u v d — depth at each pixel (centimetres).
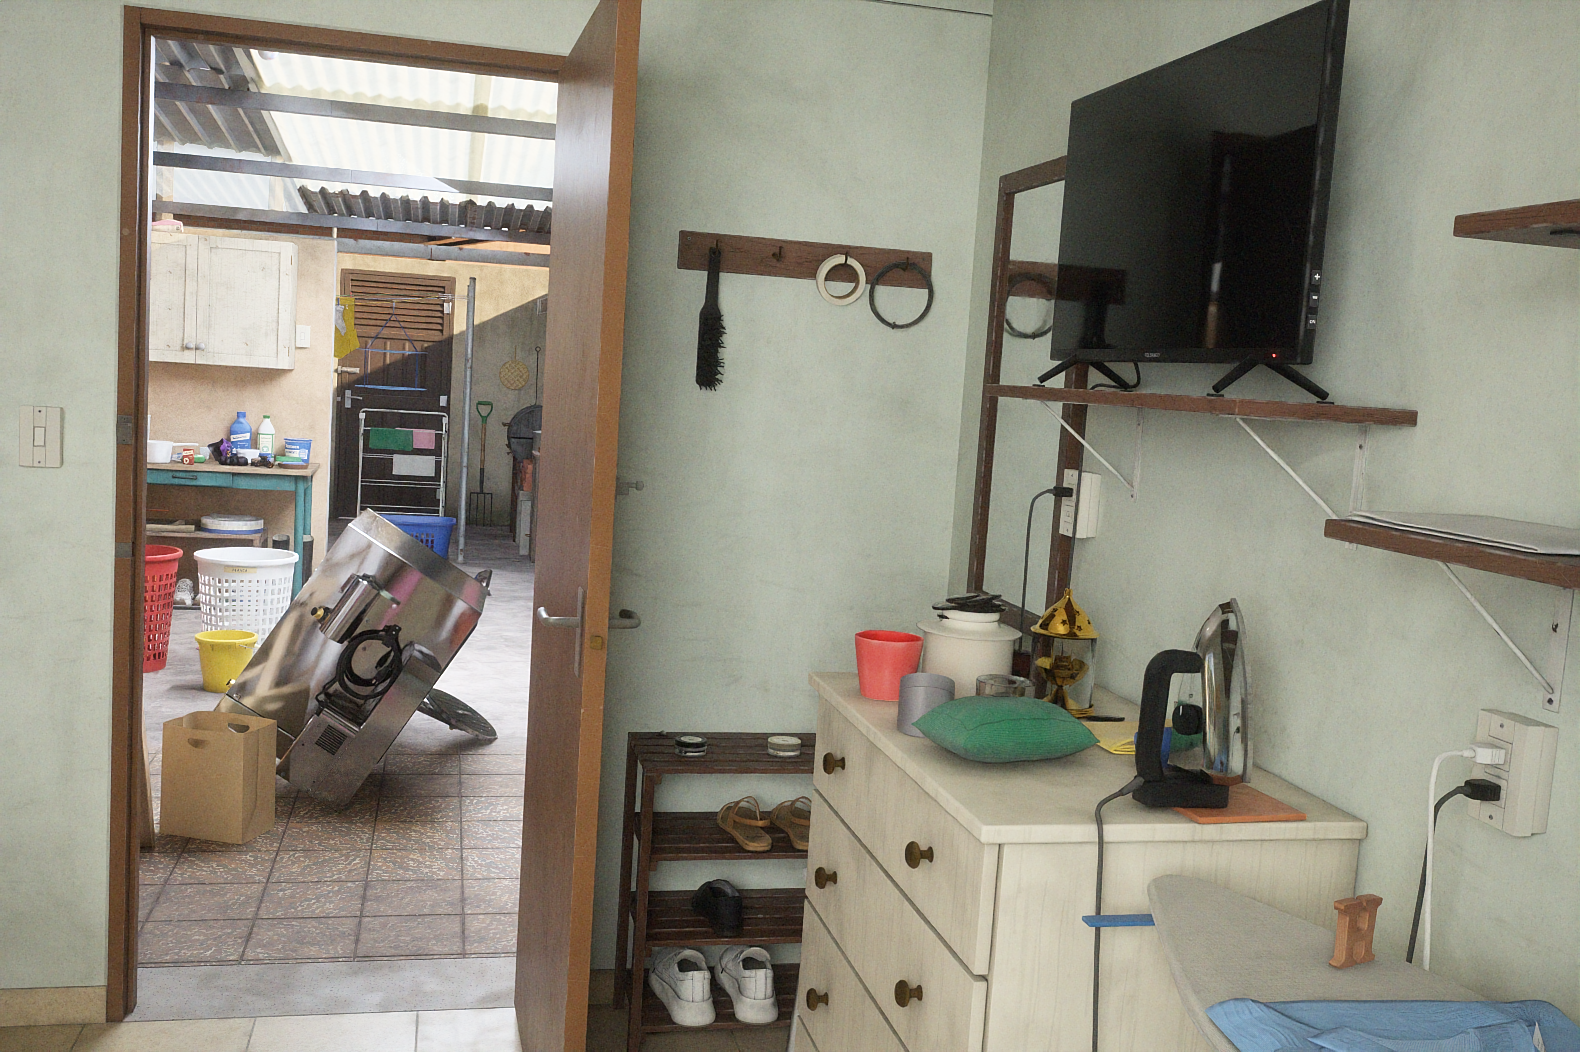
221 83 552.4
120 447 282.7
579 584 231.3
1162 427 230.9
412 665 434.7
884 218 312.3
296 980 320.1
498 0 288.9
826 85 306.0
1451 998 133.2
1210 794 172.3
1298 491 193.4
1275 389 199.8
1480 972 156.5
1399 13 176.6
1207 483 216.6
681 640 313.0
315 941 341.8
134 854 296.2
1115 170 218.4
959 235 316.6
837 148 308.1
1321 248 168.5
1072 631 218.7
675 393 306.4
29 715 284.6
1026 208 284.9
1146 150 208.8
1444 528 137.3
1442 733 163.9
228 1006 305.5
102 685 287.1
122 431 280.2
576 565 235.9
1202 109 193.5
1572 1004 143.8
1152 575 232.2
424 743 520.6
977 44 312.5
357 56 288.0
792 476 314.4
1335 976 136.6
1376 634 176.1
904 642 220.3
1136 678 236.1
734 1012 299.4
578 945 228.5
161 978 316.7
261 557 634.2
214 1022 298.0
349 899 369.1
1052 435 268.3
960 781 180.2
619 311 218.4
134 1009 301.3
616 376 219.4
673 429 307.2
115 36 273.9
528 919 289.5
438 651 446.8
